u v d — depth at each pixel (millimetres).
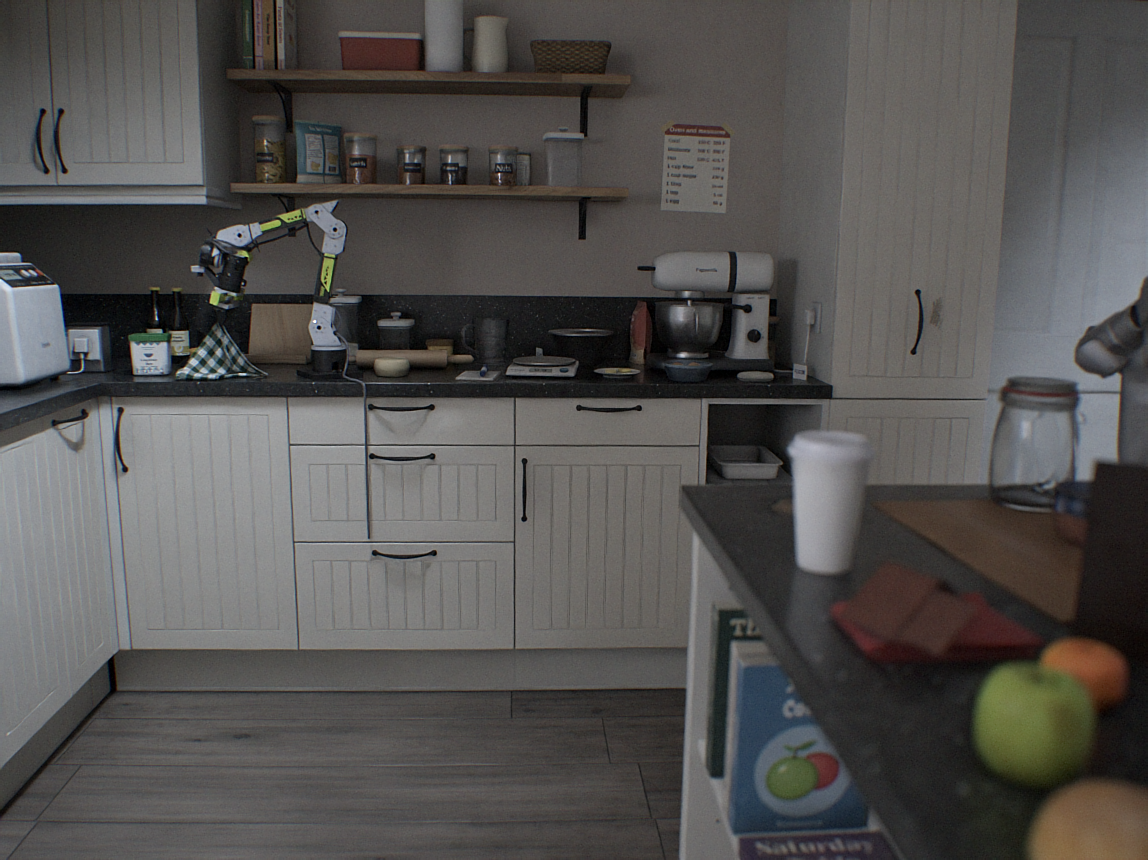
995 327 3195
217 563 2575
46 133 2553
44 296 2386
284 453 2526
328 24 2889
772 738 1181
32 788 2184
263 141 2791
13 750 2028
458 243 3034
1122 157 3103
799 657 818
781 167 3042
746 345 2784
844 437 1050
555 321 3081
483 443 2550
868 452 1006
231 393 2470
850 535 1026
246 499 2544
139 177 2589
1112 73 3052
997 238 2519
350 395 2487
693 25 2946
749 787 1192
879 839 1150
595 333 3020
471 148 2981
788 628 878
